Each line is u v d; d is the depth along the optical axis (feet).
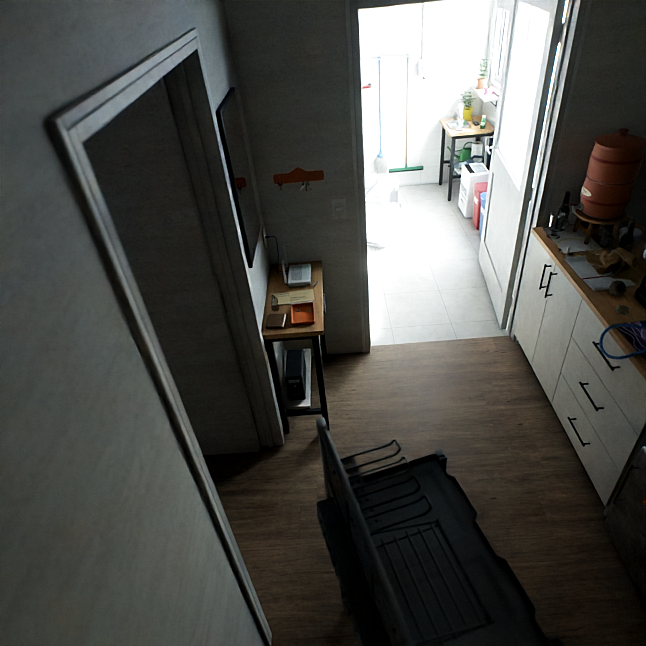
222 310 7.286
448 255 14.527
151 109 5.517
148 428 3.336
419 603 4.411
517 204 9.988
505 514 7.921
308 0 7.172
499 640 4.125
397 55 16.173
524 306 10.297
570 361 8.374
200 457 4.268
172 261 6.734
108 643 2.608
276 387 8.846
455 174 18.732
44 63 2.439
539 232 9.240
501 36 15.414
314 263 9.704
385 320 12.289
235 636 5.109
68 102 2.636
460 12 15.485
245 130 8.164
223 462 9.243
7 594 1.901
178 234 6.482
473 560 4.663
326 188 8.947
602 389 7.388
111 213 6.286
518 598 4.355
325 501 4.882
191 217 6.334
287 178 8.795
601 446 7.550
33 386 2.156
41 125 2.371
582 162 8.711
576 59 7.654
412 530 4.962
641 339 6.645
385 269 14.215
